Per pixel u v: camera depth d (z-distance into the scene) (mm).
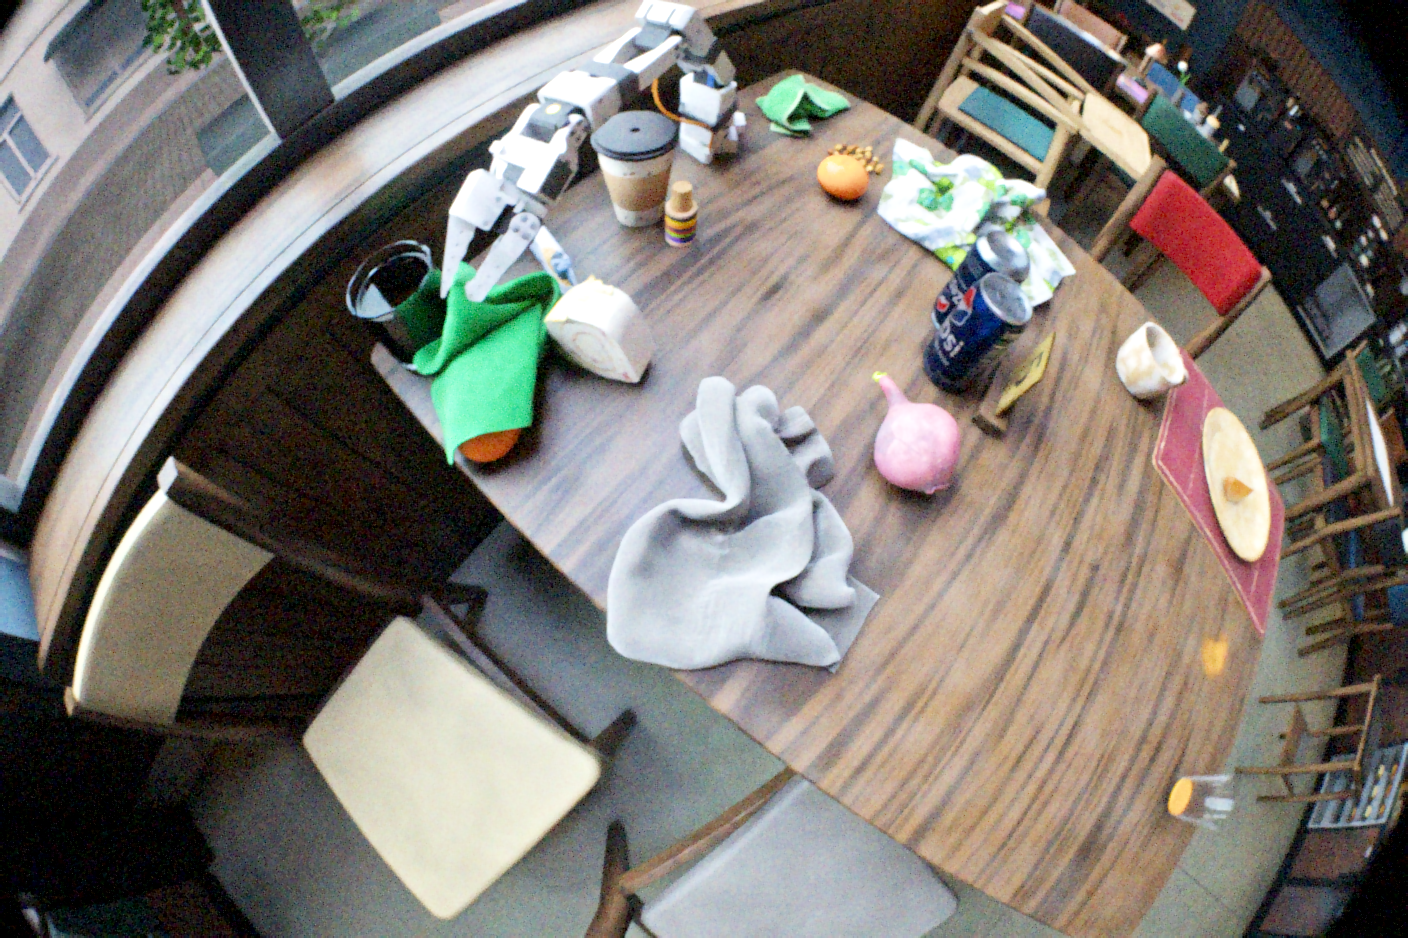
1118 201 1767
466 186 309
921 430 354
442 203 464
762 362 449
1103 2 1743
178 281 341
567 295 383
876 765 330
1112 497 409
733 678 356
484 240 560
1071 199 1702
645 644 344
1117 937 216
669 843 899
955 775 323
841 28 757
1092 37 1123
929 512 403
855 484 411
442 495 867
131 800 518
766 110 577
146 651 300
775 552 367
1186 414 446
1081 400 449
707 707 1015
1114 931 222
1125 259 1591
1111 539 393
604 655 1051
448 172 447
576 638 1062
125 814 478
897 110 1334
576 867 868
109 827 380
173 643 337
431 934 755
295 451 504
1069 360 467
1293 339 1633
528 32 481
